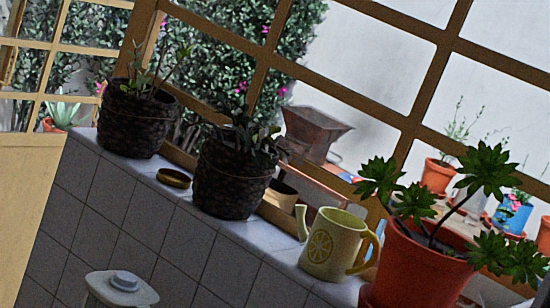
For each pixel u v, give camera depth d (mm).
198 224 1757
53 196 1987
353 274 1638
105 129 1877
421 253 1459
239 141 1773
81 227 1940
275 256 1669
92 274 1647
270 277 1664
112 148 1886
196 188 1755
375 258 1612
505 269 1457
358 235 1624
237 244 1706
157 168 1899
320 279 1638
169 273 1803
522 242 1464
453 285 1487
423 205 1542
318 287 1609
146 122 1860
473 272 1487
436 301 1494
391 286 1507
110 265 1895
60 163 1972
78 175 1941
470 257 1493
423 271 1471
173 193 1798
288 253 1704
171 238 1798
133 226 1855
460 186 1478
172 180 1820
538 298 1281
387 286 1514
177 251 1790
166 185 1821
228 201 1725
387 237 1510
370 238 1616
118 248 1880
